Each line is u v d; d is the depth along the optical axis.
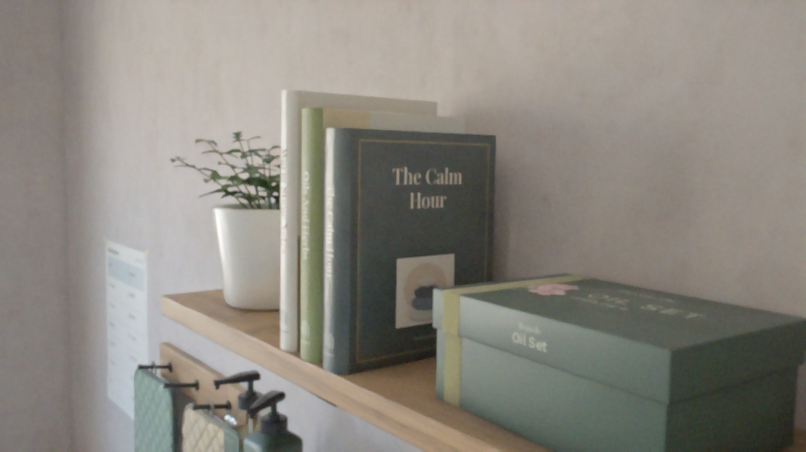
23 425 1.741
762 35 0.417
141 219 1.313
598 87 0.509
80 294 1.686
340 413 0.799
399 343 0.518
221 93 1.015
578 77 0.522
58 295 1.767
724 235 0.440
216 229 0.699
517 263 0.578
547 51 0.544
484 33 0.597
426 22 0.655
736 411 0.345
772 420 0.366
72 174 1.700
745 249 0.430
